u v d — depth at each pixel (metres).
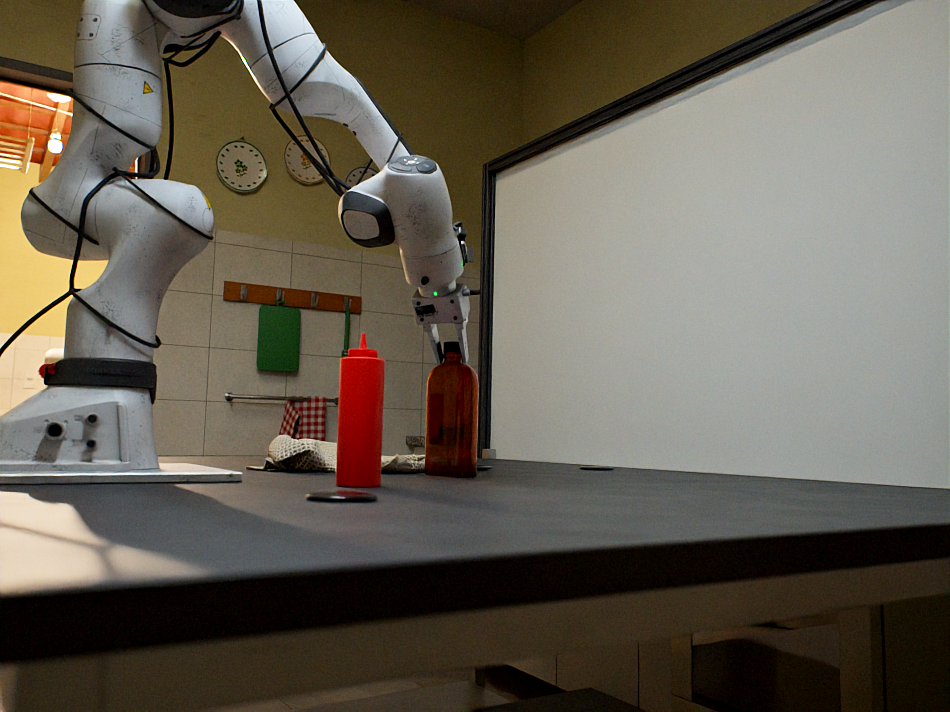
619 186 1.945
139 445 1.057
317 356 3.276
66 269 5.682
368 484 0.988
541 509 0.749
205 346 3.048
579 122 2.047
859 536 0.644
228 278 3.112
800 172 1.525
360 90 1.231
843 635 1.581
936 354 1.291
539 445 2.132
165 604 0.364
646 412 1.814
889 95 1.389
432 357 3.553
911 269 1.334
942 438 1.273
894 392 1.343
